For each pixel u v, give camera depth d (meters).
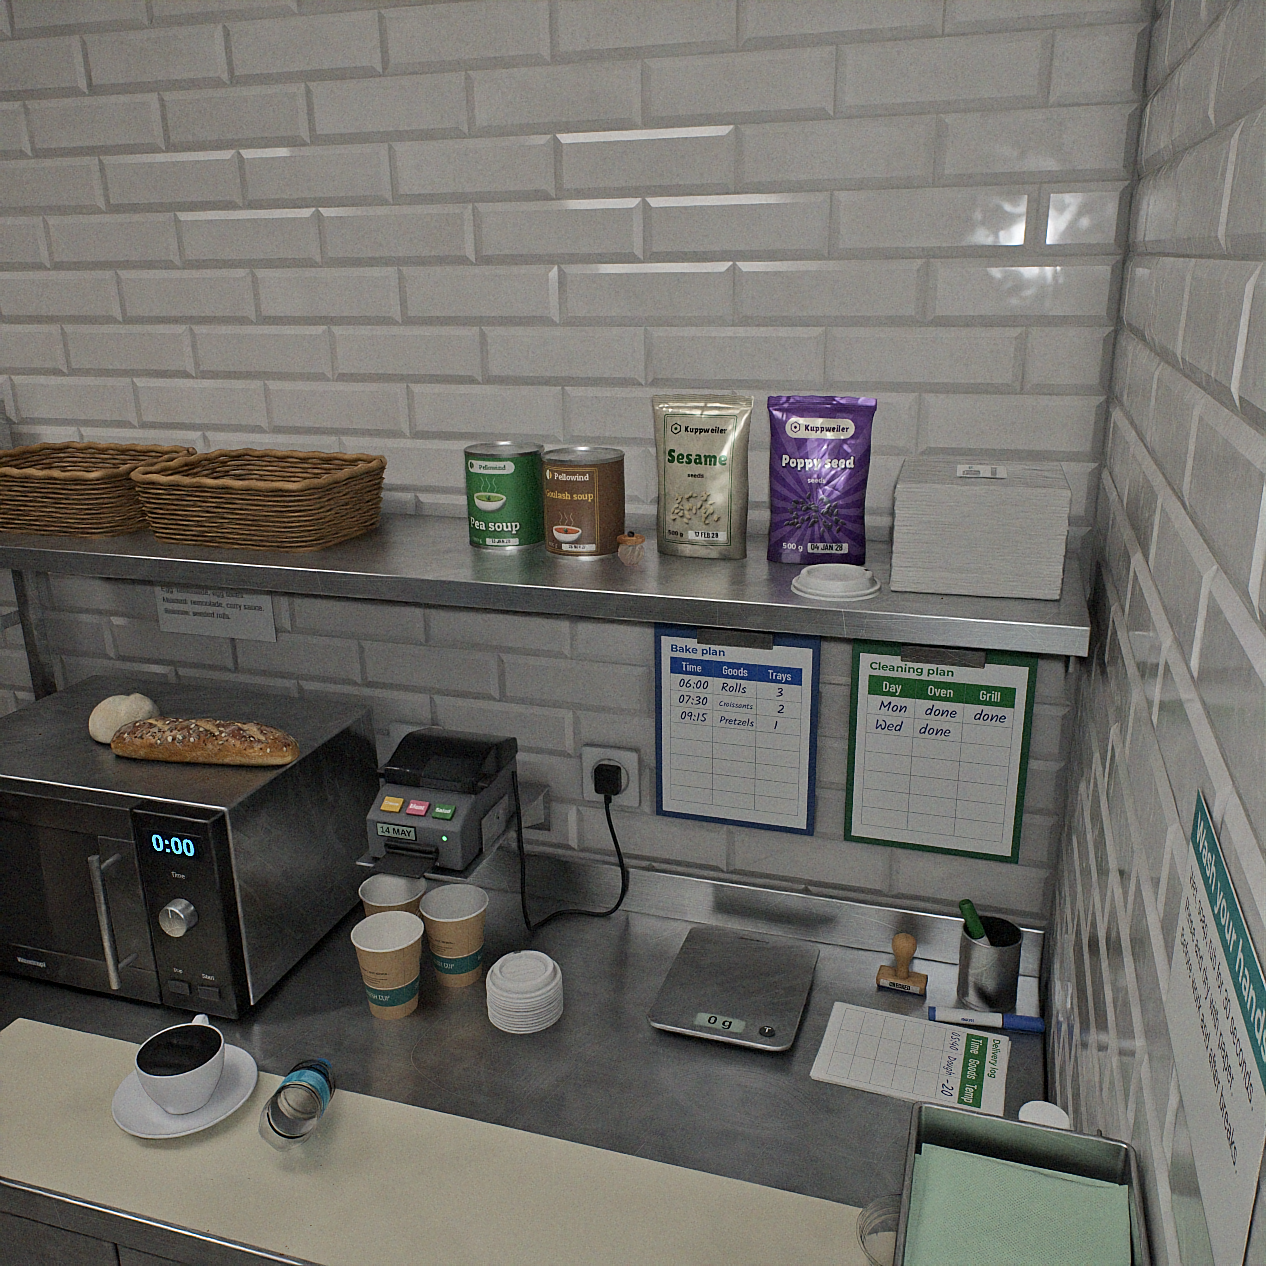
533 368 1.484
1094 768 1.115
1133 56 1.184
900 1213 0.625
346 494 1.440
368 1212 1.152
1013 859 1.460
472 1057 1.372
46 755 1.524
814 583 1.183
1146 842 0.737
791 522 1.288
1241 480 0.540
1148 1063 0.682
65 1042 1.412
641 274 1.405
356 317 1.541
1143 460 0.934
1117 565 1.046
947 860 1.514
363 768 1.664
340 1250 1.108
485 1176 1.194
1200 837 0.556
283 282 1.558
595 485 1.315
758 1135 1.244
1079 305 1.267
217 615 1.759
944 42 1.233
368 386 1.568
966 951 1.436
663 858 1.646
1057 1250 0.625
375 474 1.498
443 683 1.672
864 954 1.560
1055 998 1.320
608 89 1.353
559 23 1.347
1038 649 1.095
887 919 1.546
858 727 1.471
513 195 1.427
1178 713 0.657
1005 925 1.465
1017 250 1.272
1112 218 1.233
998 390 1.322
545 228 1.425
